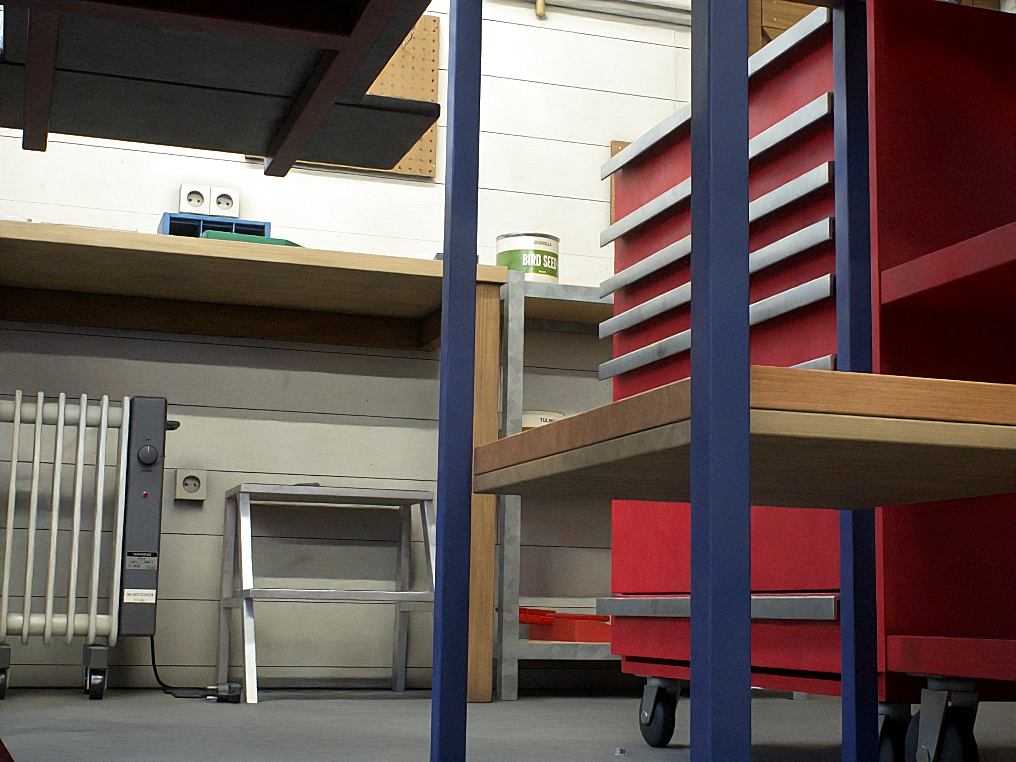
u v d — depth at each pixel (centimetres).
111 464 337.6
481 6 136.8
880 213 155.7
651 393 95.2
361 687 348.5
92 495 335.5
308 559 348.6
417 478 359.3
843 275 146.1
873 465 100.3
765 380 85.6
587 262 380.6
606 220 383.8
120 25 106.3
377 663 350.4
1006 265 133.3
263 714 261.0
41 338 336.5
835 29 150.6
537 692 351.1
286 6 101.1
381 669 350.5
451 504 129.7
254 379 350.2
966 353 158.9
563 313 364.3
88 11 98.7
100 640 331.9
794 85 172.8
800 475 108.3
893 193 158.7
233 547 335.7
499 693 319.8
